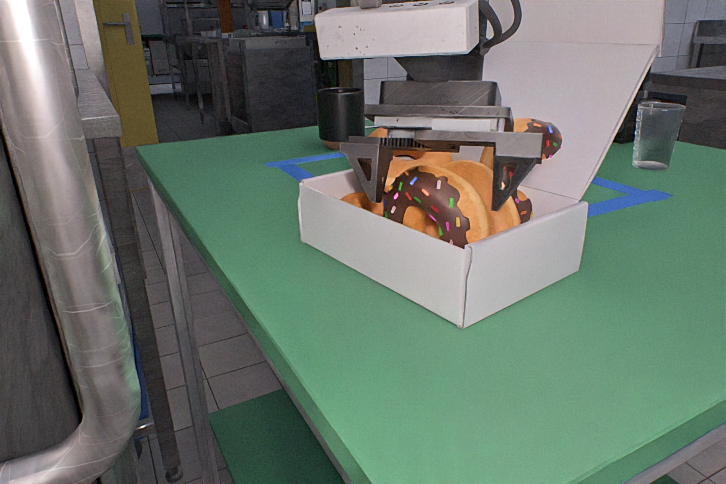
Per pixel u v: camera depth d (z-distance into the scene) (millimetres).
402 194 404
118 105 3406
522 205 480
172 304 1066
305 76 4404
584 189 443
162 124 5983
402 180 403
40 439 381
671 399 313
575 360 350
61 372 550
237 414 1222
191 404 1161
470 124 370
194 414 1173
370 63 2555
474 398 317
